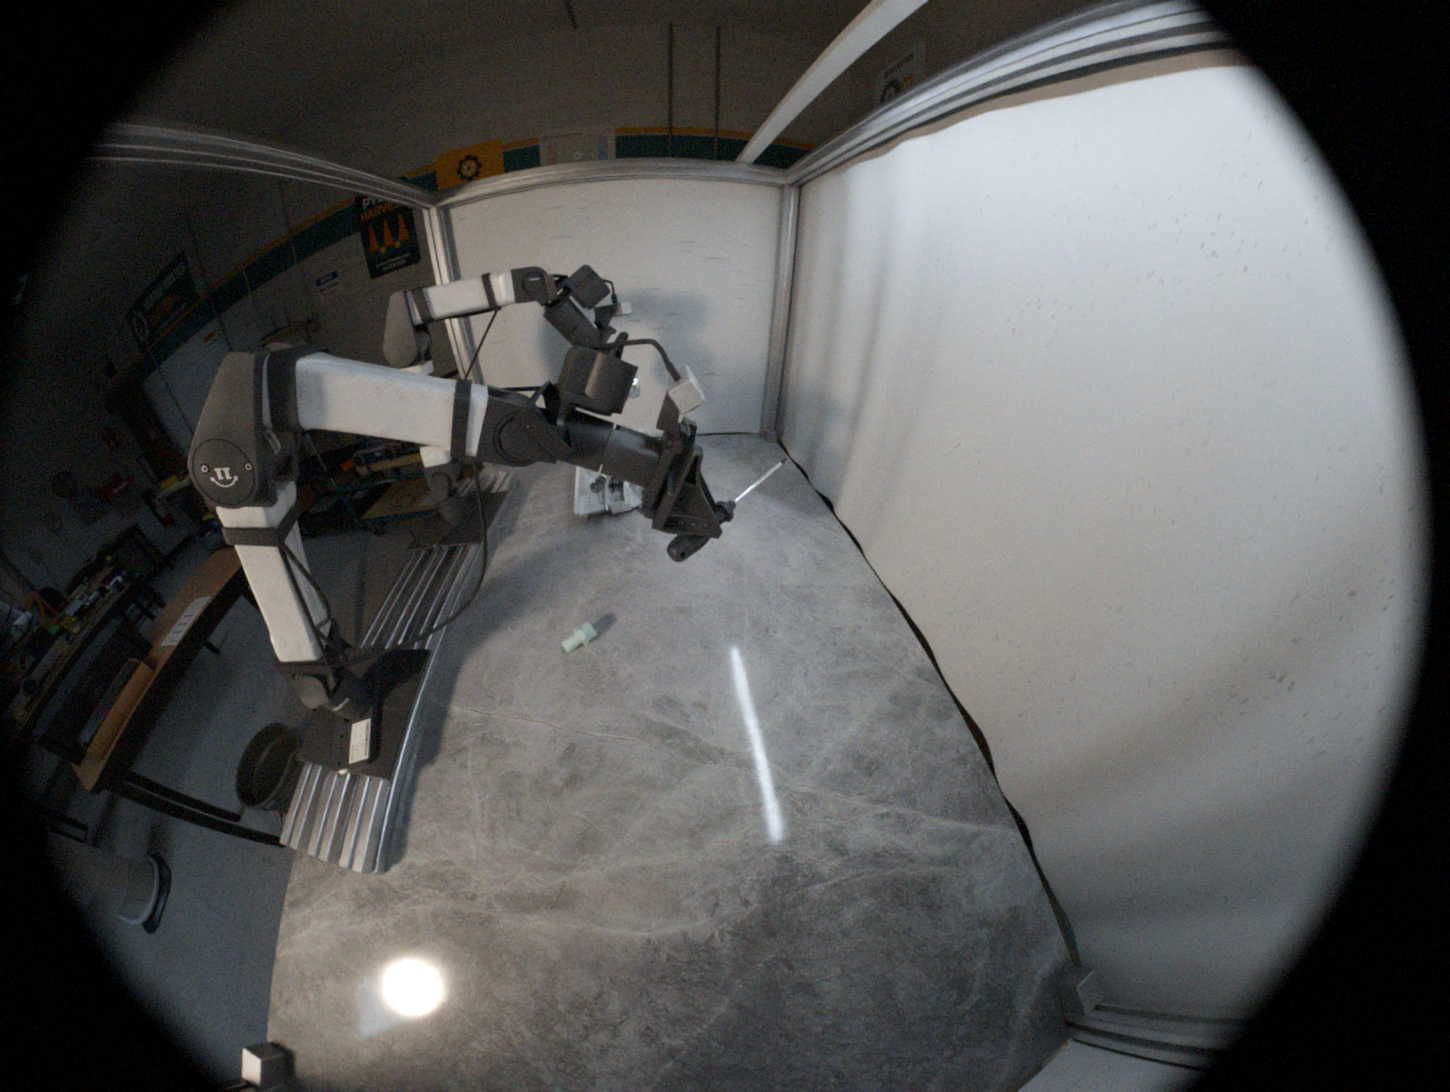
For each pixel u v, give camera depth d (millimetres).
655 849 274
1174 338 96
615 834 284
